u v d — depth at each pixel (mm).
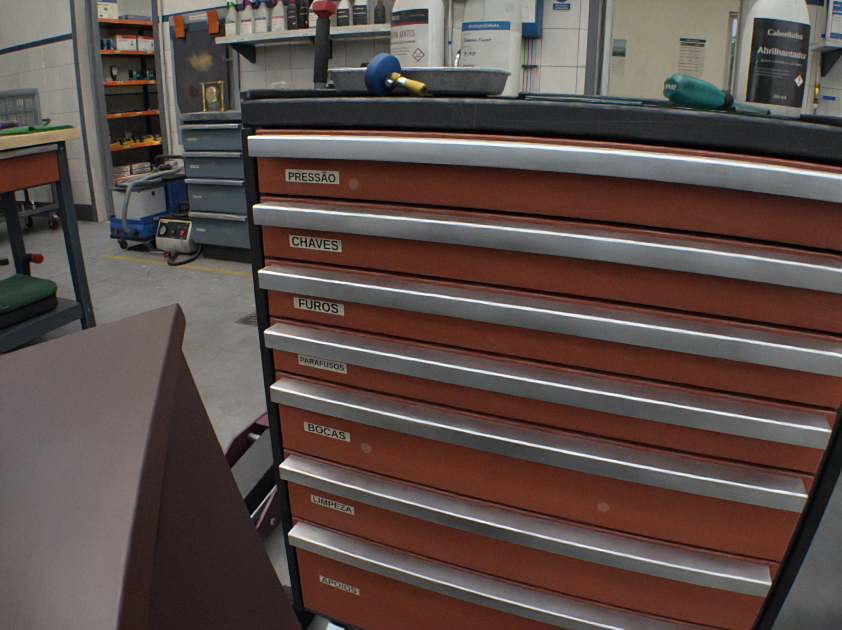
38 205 4436
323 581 874
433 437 655
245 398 1920
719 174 450
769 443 538
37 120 2011
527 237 533
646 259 498
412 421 658
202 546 269
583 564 676
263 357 765
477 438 632
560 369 599
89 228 4439
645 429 585
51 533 178
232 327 2499
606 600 682
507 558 717
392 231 583
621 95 6359
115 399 261
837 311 472
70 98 4322
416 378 671
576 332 547
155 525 198
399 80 636
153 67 7062
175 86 3862
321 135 601
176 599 206
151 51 6460
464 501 707
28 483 207
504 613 754
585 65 2882
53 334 2403
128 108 6825
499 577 737
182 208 3804
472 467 686
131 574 161
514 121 536
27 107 2029
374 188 607
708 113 469
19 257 2265
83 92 4264
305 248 666
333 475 754
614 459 582
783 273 455
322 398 699
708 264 478
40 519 185
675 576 598
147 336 328
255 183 674
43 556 167
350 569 839
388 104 576
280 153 600
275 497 1289
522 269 577
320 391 715
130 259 3541
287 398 719
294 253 675
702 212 492
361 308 666
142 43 6419
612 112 499
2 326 1908
